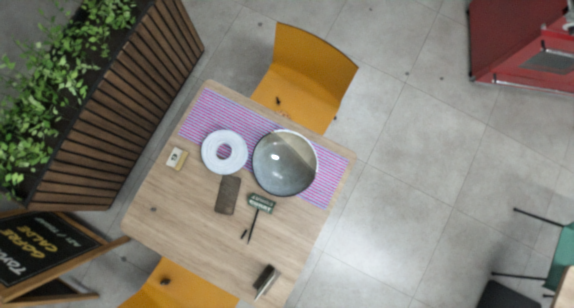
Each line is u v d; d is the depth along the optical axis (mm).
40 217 1672
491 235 1991
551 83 1939
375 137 2091
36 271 1299
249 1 2248
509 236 1990
